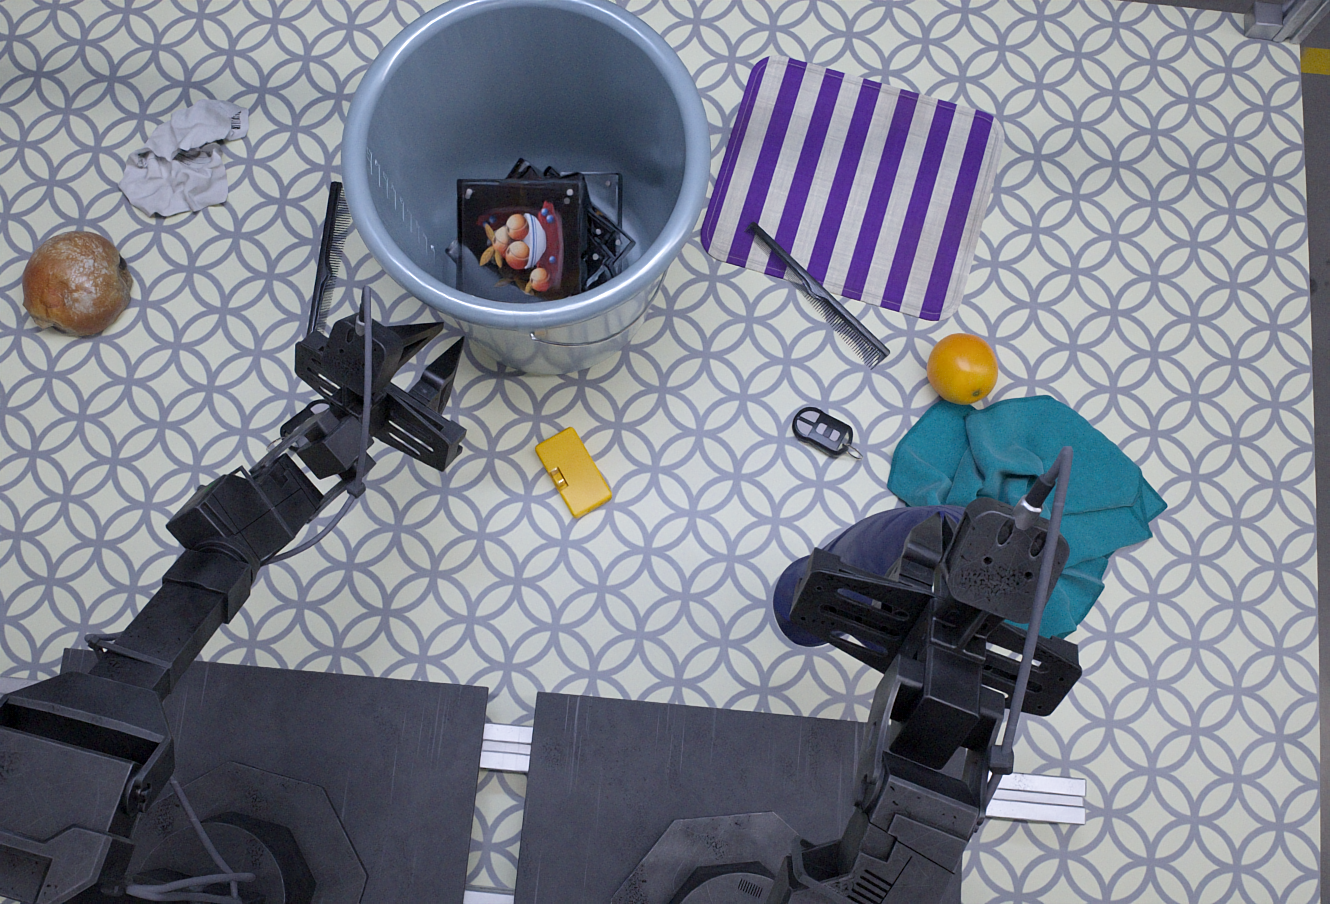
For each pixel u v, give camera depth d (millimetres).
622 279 940
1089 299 1226
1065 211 1246
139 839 1056
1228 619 1159
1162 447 1194
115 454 1185
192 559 828
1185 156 1260
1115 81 1277
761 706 1139
